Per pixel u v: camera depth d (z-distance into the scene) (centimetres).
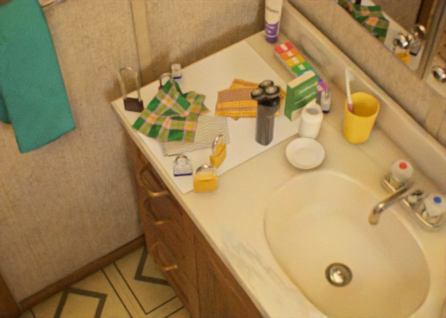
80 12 157.1
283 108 168.1
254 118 166.4
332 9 164.5
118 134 193.6
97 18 161.1
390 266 156.6
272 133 159.7
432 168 153.3
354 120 155.0
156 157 159.8
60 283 227.1
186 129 163.1
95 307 227.4
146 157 164.0
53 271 221.4
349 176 156.5
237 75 174.7
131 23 168.1
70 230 211.6
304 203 163.5
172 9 172.6
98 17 161.0
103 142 192.3
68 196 199.8
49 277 222.4
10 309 220.1
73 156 189.2
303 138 160.5
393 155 159.7
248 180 156.0
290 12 175.6
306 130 159.5
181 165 154.0
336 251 160.4
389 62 154.7
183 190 154.3
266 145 161.1
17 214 192.5
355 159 159.2
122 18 165.4
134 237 234.9
